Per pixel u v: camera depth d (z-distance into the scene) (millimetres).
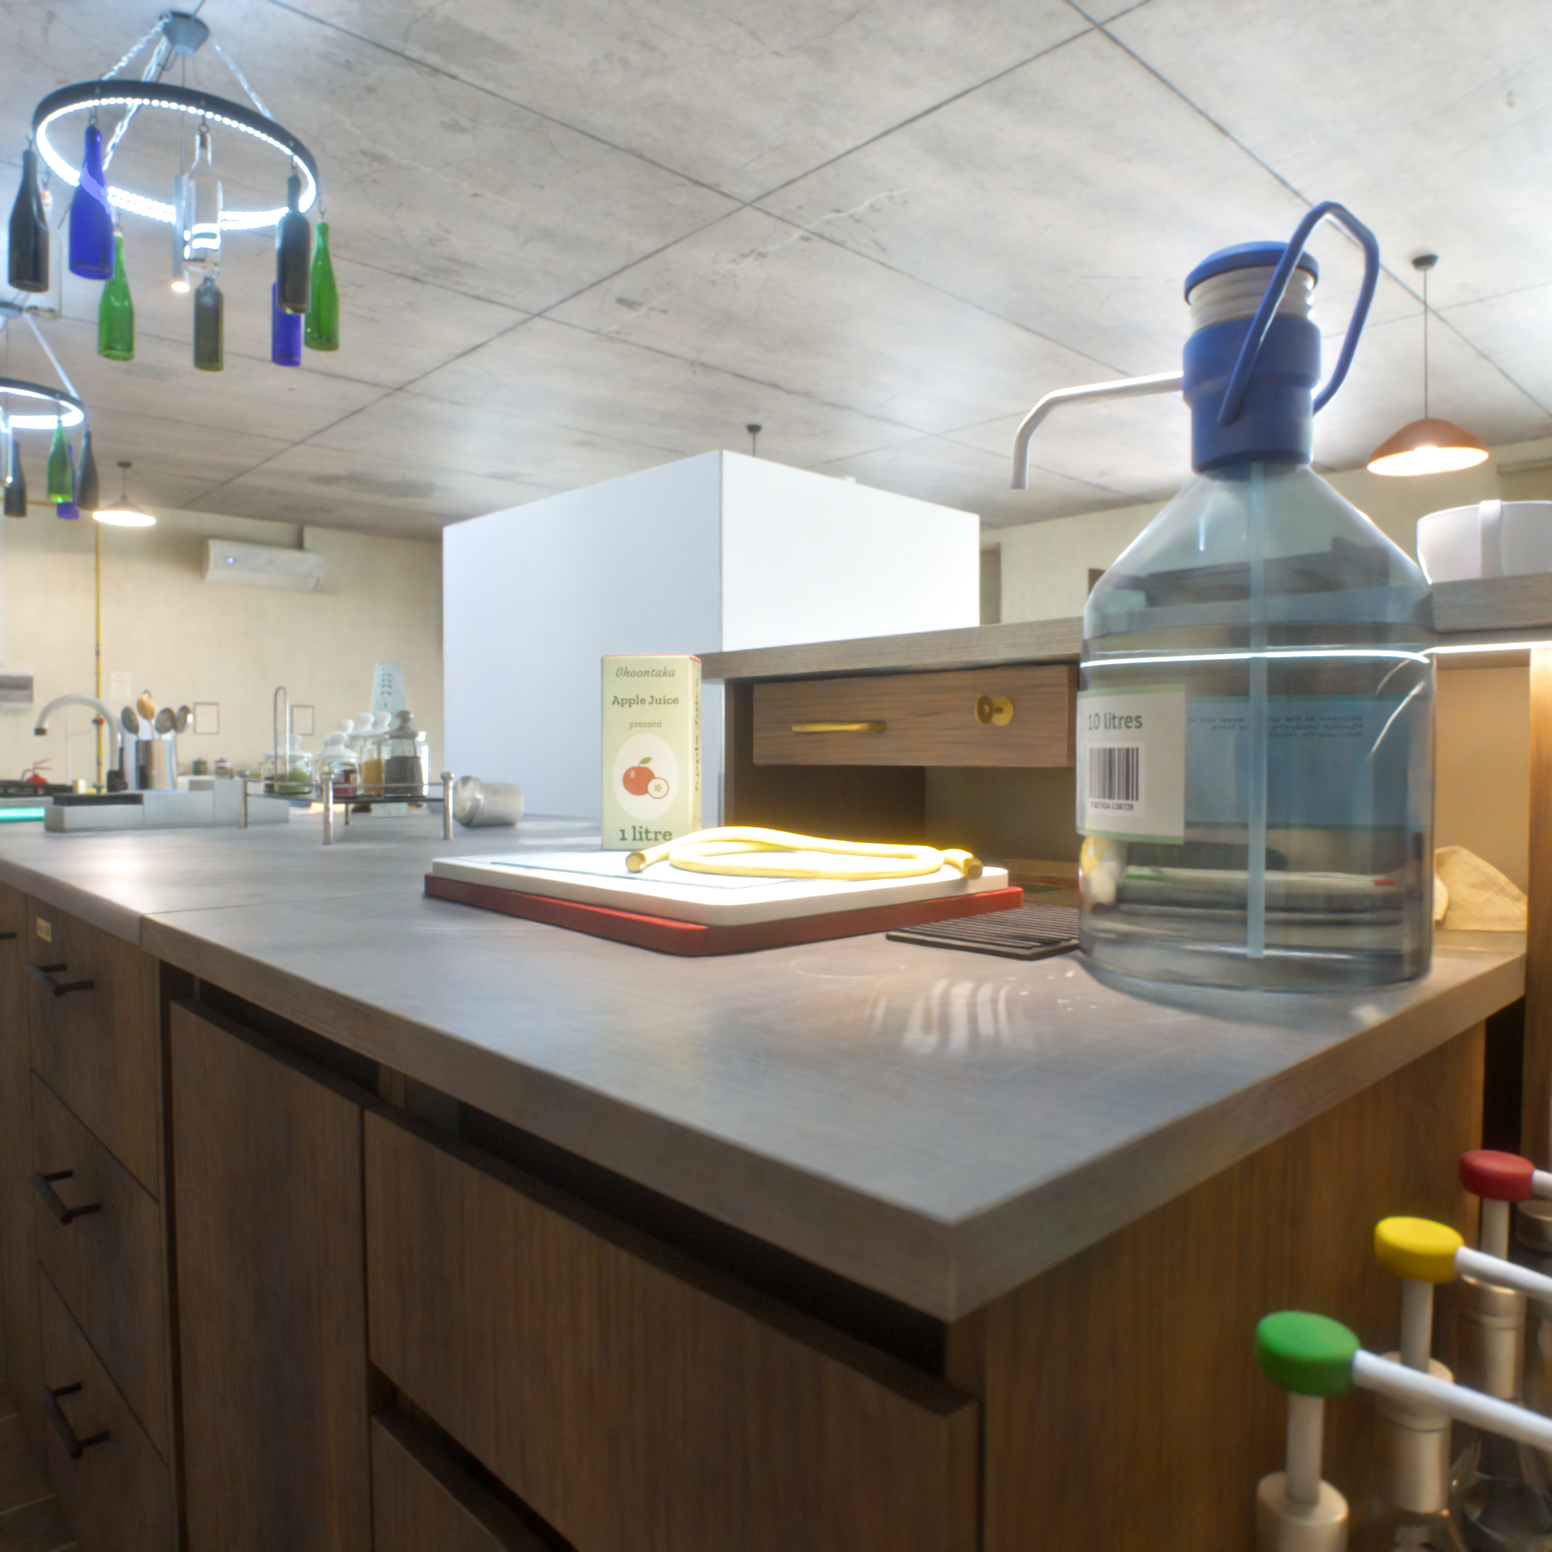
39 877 1263
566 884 895
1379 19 2605
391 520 8432
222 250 3856
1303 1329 407
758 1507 420
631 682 1122
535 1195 539
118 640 7747
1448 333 4600
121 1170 1098
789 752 1265
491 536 3208
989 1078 474
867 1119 421
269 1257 796
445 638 3398
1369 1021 570
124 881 1196
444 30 2675
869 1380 378
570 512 2935
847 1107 435
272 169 3317
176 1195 961
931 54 2779
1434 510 6544
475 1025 566
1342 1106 575
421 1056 570
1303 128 3088
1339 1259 578
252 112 2463
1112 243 3829
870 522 2897
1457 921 899
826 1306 468
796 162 3308
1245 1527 508
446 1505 605
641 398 5550
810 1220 369
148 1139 1022
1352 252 3865
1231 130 3108
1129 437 6212
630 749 1124
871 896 853
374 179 3388
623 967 722
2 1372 1676
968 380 5275
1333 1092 526
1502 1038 1088
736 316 4501
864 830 1523
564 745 2970
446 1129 692
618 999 628
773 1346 412
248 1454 843
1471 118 3013
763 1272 496
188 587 8053
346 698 8868
